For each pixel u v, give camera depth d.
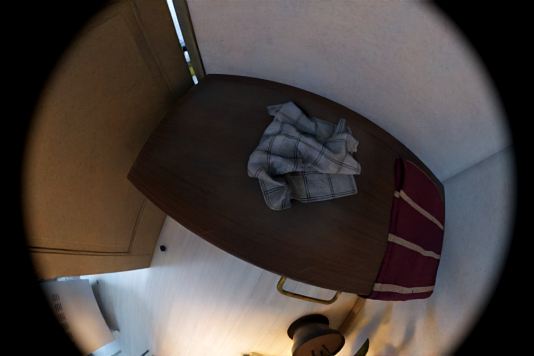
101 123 0.185
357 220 0.243
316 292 0.620
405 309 0.236
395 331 0.193
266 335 0.528
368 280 0.206
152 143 0.292
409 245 0.217
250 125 0.300
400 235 0.225
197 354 0.417
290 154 0.261
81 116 0.101
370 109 0.341
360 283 0.205
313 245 0.232
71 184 0.122
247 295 0.617
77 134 0.109
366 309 0.463
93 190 0.221
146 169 0.270
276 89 0.340
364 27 0.117
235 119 0.305
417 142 0.304
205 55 0.352
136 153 0.393
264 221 0.243
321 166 0.260
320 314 0.556
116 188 0.335
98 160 0.221
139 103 0.302
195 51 0.321
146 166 0.273
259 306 0.597
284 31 0.220
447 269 0.149
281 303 0.604
